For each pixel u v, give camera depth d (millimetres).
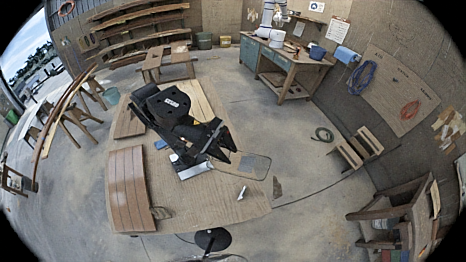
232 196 643
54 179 1093
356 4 603
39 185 914
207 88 1151
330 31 1223
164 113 207
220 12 2809
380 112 1091
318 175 1421
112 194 558
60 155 1364
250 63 2434
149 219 508
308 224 1079
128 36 2632
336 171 1442
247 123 1856
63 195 994
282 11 1278
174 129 281
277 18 1531
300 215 1150
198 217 569
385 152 1115
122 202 541
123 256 718
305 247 912
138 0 1553
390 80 841
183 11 2518
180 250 898
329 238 942
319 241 937
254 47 2063
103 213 1012
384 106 1021
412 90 633
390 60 730
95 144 1559
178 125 278
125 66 3083
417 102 566
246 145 1652
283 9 1215
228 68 2777
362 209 1007
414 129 719
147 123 484
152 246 884
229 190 662
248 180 696
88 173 1283
